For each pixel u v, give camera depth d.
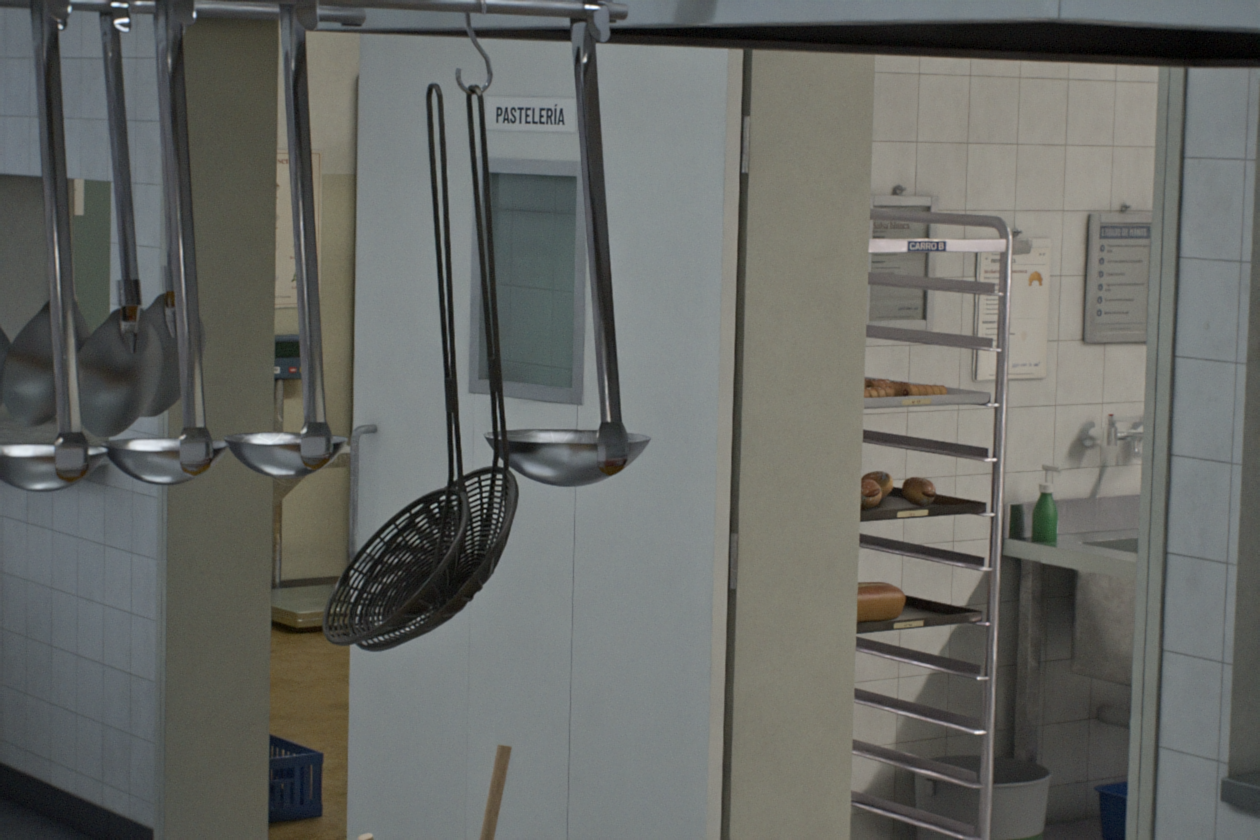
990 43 3.529
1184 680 4.708
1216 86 4.608
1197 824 4.698
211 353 7.428
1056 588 7.238
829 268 5.650
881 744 6.968
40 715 8.042
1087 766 7.353
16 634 8.144
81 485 7.793
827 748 5.758
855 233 5.678
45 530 7.975
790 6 2.371
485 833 2.893
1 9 8.070
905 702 6.434
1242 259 4.579
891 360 6.875
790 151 5.571
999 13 2.182
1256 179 4.556
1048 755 7.275
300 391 11.522
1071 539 7.123
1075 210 7.156
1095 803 7.381
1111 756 7.397
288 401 11.496
